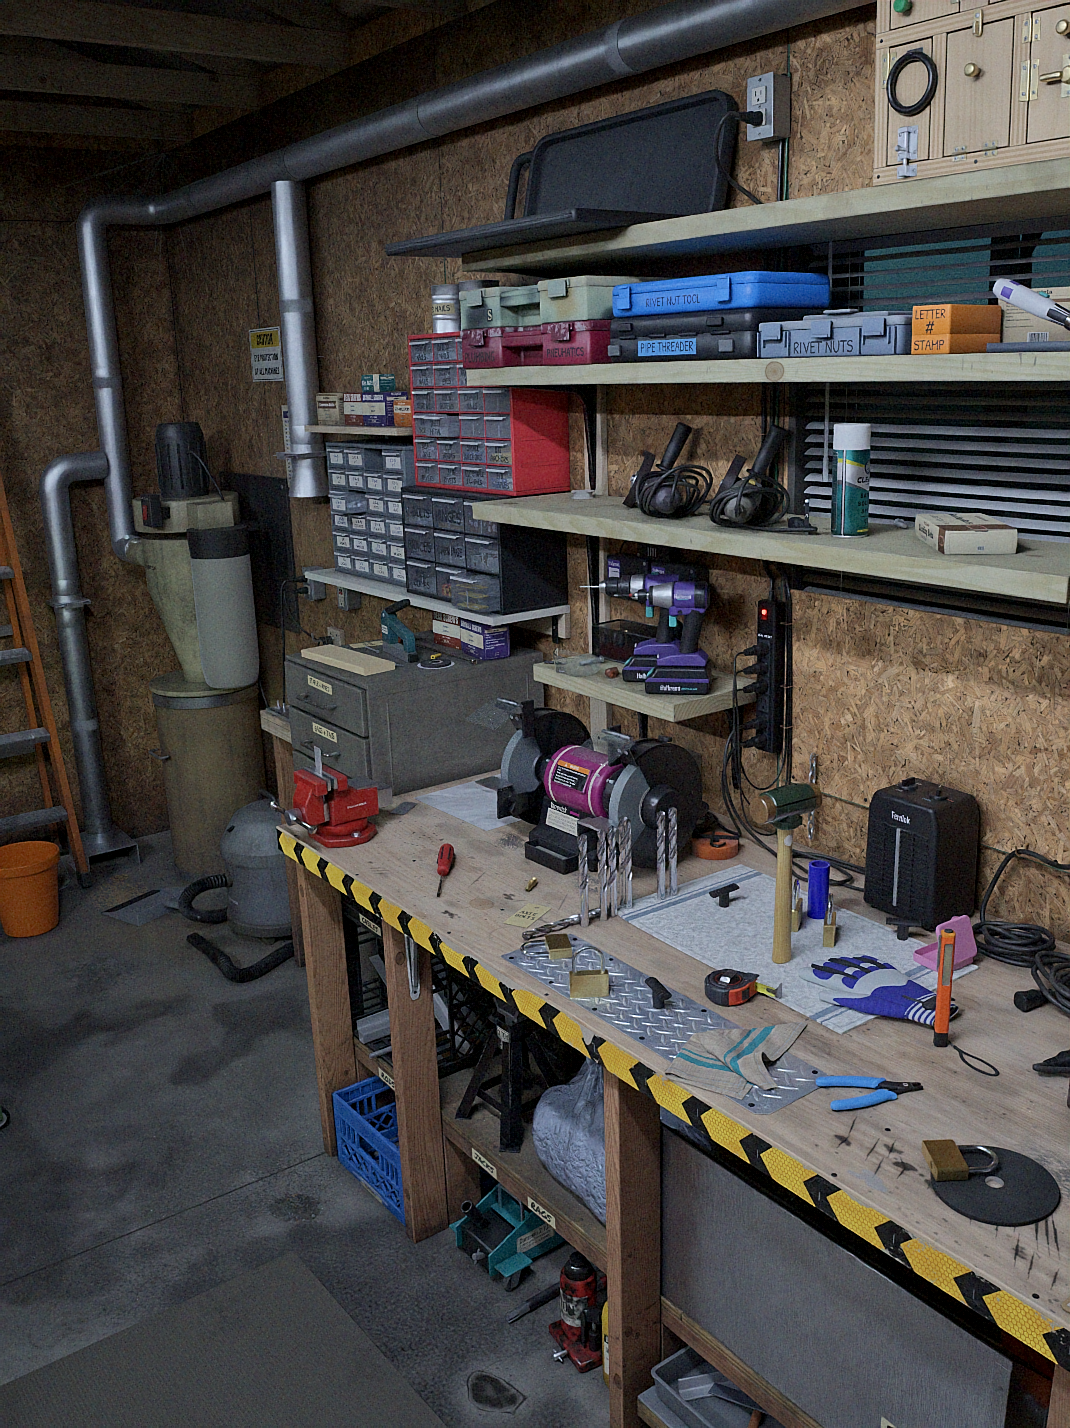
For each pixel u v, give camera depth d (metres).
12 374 4.486
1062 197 1.640
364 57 3.380
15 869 4.123
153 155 4.621
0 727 4.716
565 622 3.083
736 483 2.323
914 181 1.726
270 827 4.028
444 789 2.992
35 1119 3.171
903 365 1.801
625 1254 2.011
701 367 2.137
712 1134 1.696
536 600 3.024
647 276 2.639
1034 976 1.913
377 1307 2.494
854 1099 1.658
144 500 4.201
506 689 3.103
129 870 4.799
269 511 4.410
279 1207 2.802
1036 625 2.078
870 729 2.361
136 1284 2.572
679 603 2.463
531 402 2.875
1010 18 1.572
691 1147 1.949
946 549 1.858
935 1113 1.641
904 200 1.745
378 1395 2.268
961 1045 1.802
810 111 2.212
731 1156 2.466
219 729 4.505
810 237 2.129
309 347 3.817
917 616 2.223
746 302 2.041
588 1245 2.257
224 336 4.483
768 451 2.378
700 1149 2.135
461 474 3.119
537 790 2.648
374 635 3.958
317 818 2.630
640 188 2.540
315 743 3.129
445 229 3.217
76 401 4.641
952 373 1.737
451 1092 2.722
